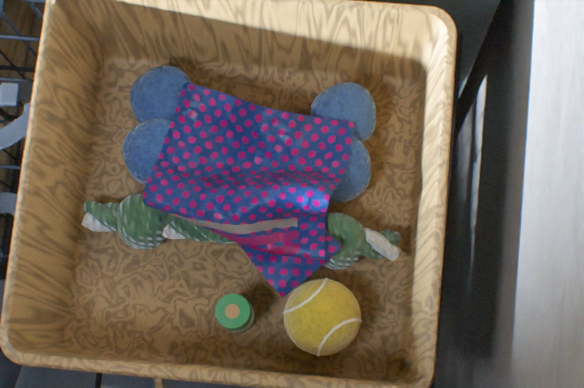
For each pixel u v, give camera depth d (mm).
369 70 977
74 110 931
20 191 829
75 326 951
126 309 953
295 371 934
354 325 896
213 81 992
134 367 800
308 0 852
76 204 957
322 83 988
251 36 924
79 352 942
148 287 956
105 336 949
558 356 638
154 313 951
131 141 935
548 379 660
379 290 949
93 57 975
